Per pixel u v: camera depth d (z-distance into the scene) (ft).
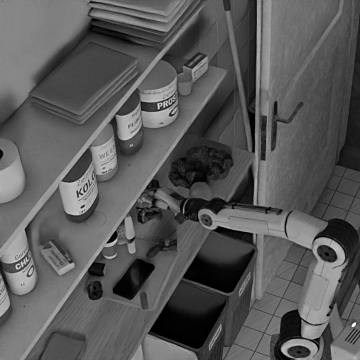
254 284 11.787
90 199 7.291
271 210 7.292
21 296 6.822
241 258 11.236
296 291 12.147
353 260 8.012
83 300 8.383
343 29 11.354
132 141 7.804
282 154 10.700
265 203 10.544
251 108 9.783
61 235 7.273
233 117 11.876
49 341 8.002
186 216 7.727
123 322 8.174
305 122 11.238
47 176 6.121
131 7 6.870
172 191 8.070
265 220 7.314
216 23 10.149
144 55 7.087
